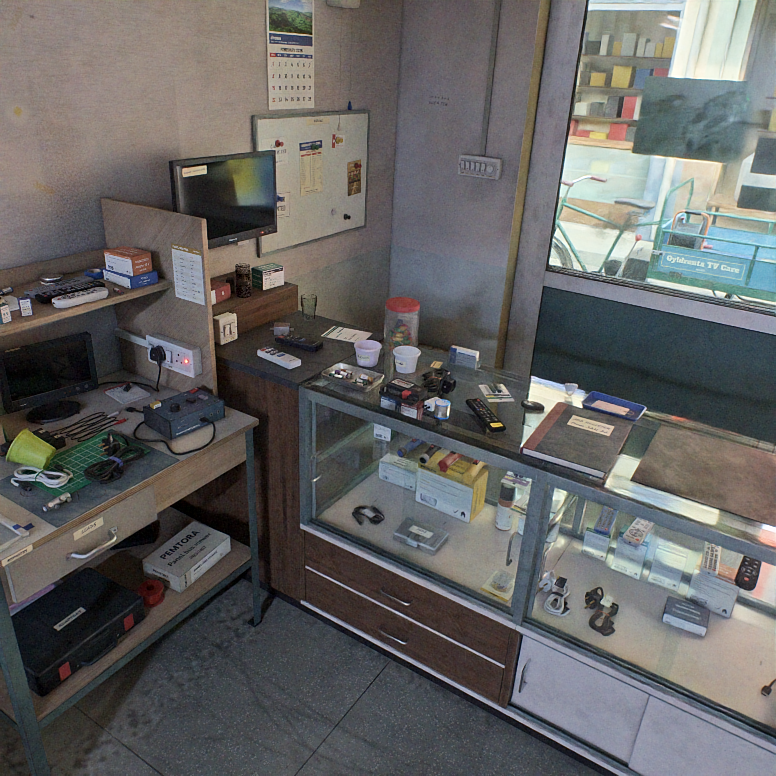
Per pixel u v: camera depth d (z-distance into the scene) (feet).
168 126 7.210
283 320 8.018
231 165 7.173
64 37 6.042
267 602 8.049
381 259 11.492
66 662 5.644
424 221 11.112
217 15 7.350
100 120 6.543
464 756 6.380
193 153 7.582
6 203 6.010
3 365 5.982
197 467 6.162
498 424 5.822
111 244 6.876
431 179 10.786
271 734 6.491
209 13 7.257
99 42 6.324
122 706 6.690
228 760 6.233
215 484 7.830
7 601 4.861
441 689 7.049
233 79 7.773
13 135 5.902
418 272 11.507
